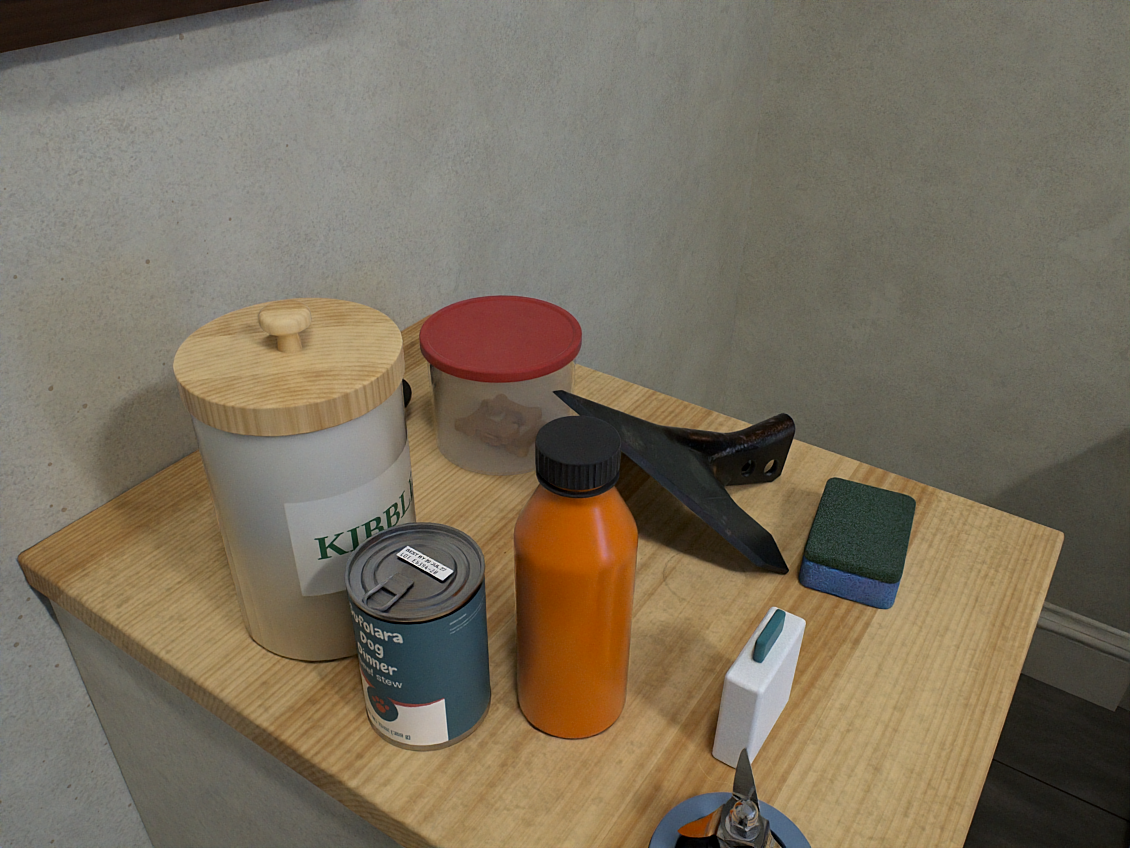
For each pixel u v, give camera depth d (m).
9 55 0.552
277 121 0.734
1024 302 1.464
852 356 1.677
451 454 0.768
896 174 1.483
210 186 0.701
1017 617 0.622
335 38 0.756
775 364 1.776
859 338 1.653
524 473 0.748
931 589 0.644
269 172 0.744
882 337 1.627
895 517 0.658
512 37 0.946
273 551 0.529
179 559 0.659
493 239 1.033
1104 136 1.297
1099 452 1.507
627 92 1.174
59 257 0.619
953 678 0.578
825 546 0.632
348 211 0.832
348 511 0.524
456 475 0.745
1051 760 1.604
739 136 1.519
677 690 0.568
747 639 0.604
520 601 0.496
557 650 0.494
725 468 0.702
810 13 1.441
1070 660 1.694
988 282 1.481
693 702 0.561
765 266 1.690
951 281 1.514
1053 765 1.595
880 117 1.456
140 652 0.603
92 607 0.620
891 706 0.560
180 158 0.672
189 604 0.622
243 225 0.739
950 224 1.472
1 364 0.609
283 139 0.745
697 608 0.626
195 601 0.625
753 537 0.648
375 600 0.483
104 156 0.623
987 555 0.674
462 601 0.479
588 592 0.470
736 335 1.794
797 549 0.677
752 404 1.849
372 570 0.502
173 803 0.766
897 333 1.608
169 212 0.679
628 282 1.349
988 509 0.718
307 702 0.557
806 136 1.536
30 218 0.594
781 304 1.708
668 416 0.820
